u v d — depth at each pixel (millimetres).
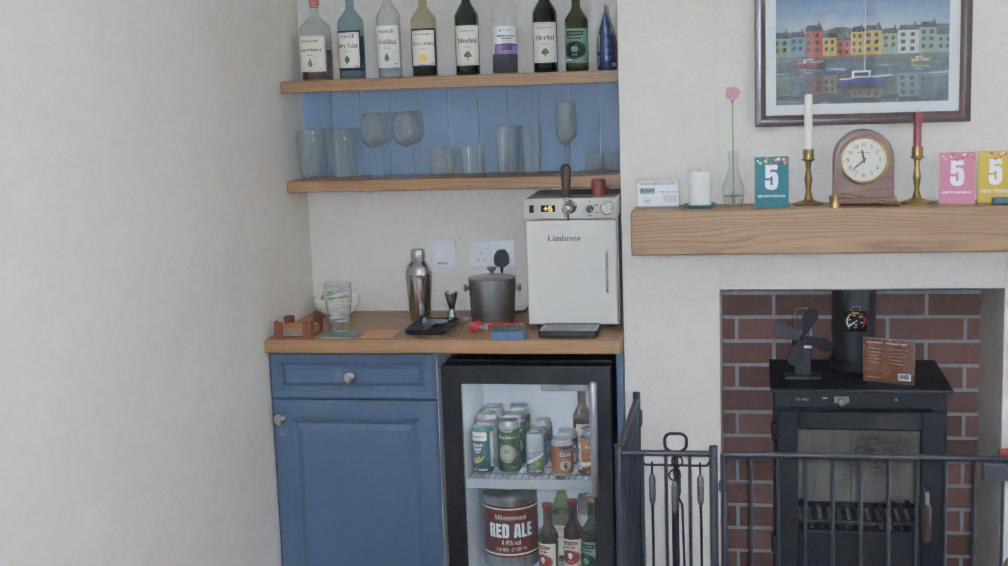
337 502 4044
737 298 4168
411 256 4160
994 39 3560
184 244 3427
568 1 4139
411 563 4032
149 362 3224
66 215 2837
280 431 4039
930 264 3681
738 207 3644
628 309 3849
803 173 3702
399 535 4025
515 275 4305
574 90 4172
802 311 4139
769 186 3612
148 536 3213
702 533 3763
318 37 4173
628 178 3789
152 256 3244
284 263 4162
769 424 4213
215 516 3614
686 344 3835
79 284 2890
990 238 3483
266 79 4016
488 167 4258
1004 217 3469
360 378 3968
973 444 4112
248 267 3863
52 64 2784
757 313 4165
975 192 3630
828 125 3670
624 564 3368
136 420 3154
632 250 3654
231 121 3743
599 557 3922
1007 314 3666
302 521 4082
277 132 4107
